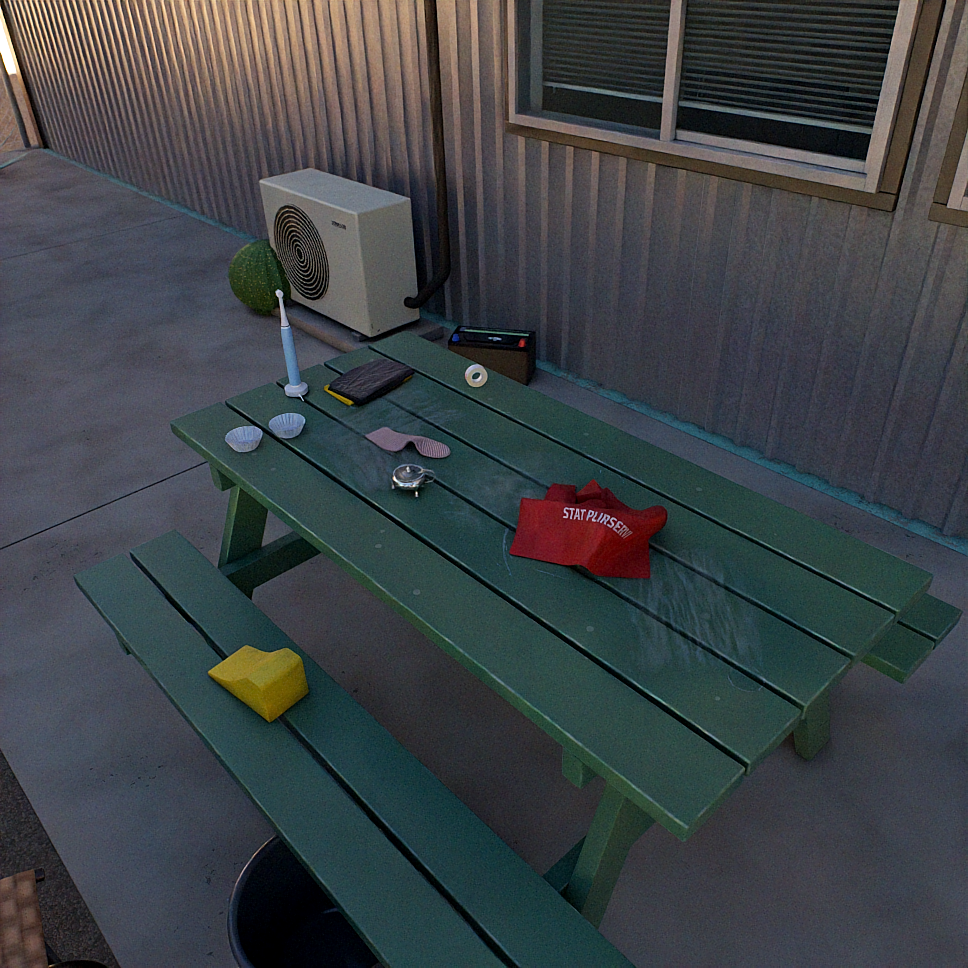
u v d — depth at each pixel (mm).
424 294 3898
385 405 2055
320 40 4124
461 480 1778
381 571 1542
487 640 1390
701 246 2967
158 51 5376
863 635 1374
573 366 3732
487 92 3451
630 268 3271
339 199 3733
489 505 1701
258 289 4197
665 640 1378
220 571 2012
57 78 6867
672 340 3261
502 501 1711
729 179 2808
